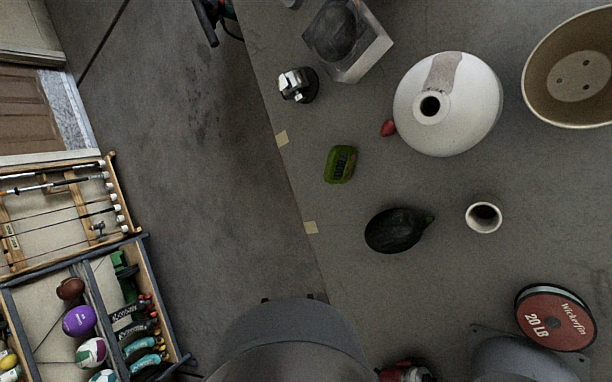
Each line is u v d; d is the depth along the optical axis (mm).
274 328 127
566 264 364
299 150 557
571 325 355
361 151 485
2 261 2173
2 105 2458
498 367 371
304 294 1658
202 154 1915
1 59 2500
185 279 2396
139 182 2493
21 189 2221
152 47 1978
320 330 127
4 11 2533
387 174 469
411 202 456
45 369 2217
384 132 432
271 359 91
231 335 135
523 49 343
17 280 1901
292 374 85
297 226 1578
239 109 1639
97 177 2606
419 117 274
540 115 294
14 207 2284
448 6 375
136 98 2233
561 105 326
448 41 383
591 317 343
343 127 495
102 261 2634
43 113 2649
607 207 333
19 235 2269
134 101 2259
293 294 1709
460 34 374
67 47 2714
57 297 2351
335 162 460
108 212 2760
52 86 2749
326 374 87
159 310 2508
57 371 2262
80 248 2533
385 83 440
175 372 2893
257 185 1685
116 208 2648
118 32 2176
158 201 2376
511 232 389
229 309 2123
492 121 287
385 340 538
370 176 486
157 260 2612
